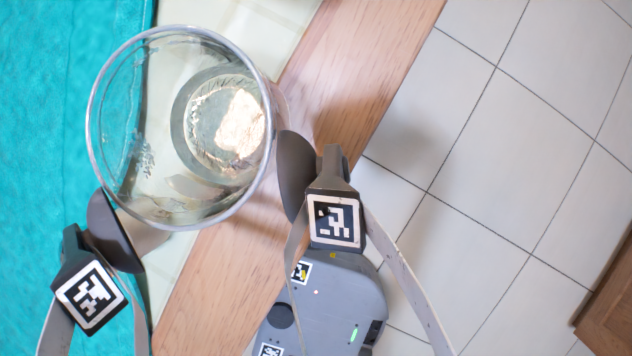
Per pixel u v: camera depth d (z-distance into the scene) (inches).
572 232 38.64
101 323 4.20
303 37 8.73
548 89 36.55
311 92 8.89
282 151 5.39
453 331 41.01
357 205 4.56
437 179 38.56
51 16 8.74
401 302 40.70
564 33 35.52
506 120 37.30
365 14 8.57
